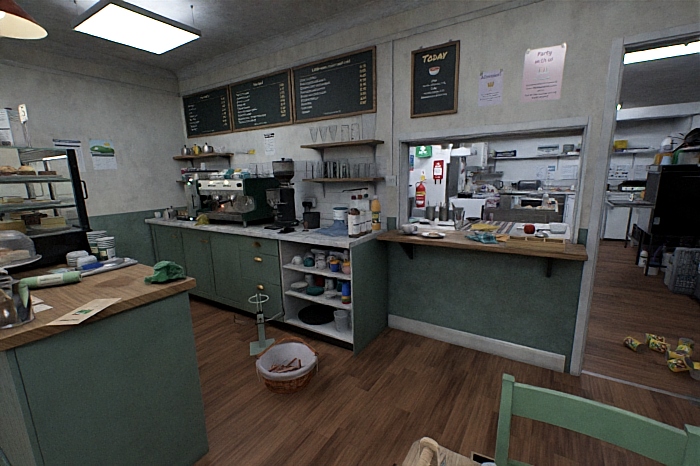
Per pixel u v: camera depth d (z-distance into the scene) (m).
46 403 1.042
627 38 1.680
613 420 0.715
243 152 3.451
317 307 2.962
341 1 2.288
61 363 1.067
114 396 1.212
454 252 2.403
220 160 3.684
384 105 2.488
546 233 2.114
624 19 1.683
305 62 2.796
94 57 3.124
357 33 2.499
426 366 2.248
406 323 2.725
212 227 2.970
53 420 1.062
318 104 2.802
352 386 2.057
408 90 2.365
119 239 3.463
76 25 2.141
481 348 2.411
